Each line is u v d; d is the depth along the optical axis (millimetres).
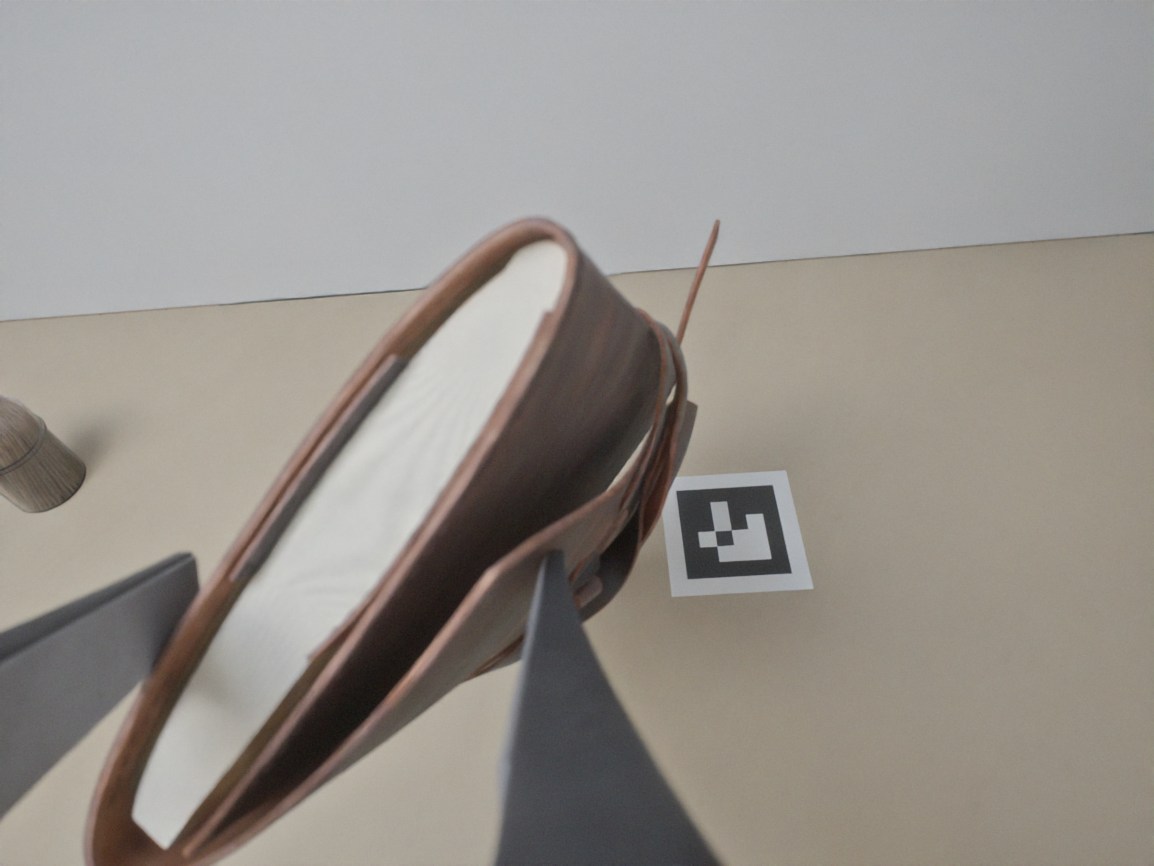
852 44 471
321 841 383
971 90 500
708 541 468
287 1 435
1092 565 444
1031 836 365
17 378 587
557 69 475
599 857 66
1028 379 527
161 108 484
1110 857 358
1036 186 565
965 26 465
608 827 70
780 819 376
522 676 104
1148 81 500
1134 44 479
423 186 540
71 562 487
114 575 480
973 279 588
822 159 537
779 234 591
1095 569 443
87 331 613
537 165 530
